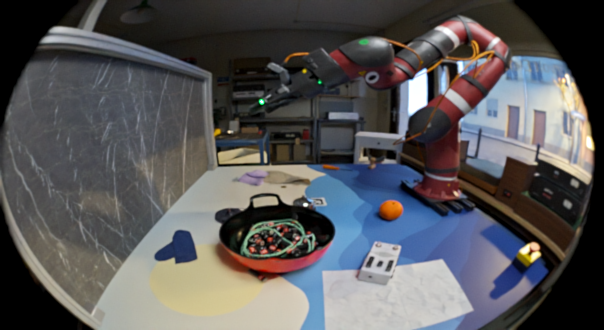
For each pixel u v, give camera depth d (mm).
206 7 1821
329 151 3514
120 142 456
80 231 277
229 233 518
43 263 125
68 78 222
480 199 1024
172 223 627
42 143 189
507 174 822
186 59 2878
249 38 3016
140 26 1866
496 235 471
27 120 134
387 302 326
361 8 1985
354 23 2589
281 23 2706
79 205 293
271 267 385
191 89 919
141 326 214
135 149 529
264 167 1257
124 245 423
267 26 2822
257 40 3040
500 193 870
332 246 538
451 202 688
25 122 129
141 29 1985
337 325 281
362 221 660
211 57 3095
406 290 351
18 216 100
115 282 317
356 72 407
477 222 571
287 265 385
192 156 981
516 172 752
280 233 548
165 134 714
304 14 2335
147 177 593
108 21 1290
